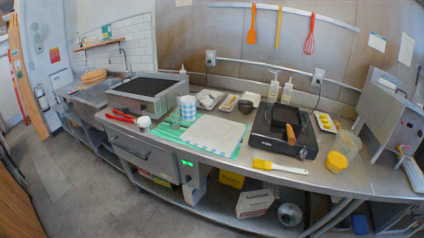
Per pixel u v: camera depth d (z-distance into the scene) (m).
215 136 0.654
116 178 1.416
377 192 0.347
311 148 0.513
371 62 0.599
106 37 1.150
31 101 1.393
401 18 0.309
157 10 0.981
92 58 1.563
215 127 0.710
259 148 0.602
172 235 1.002
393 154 0.507
